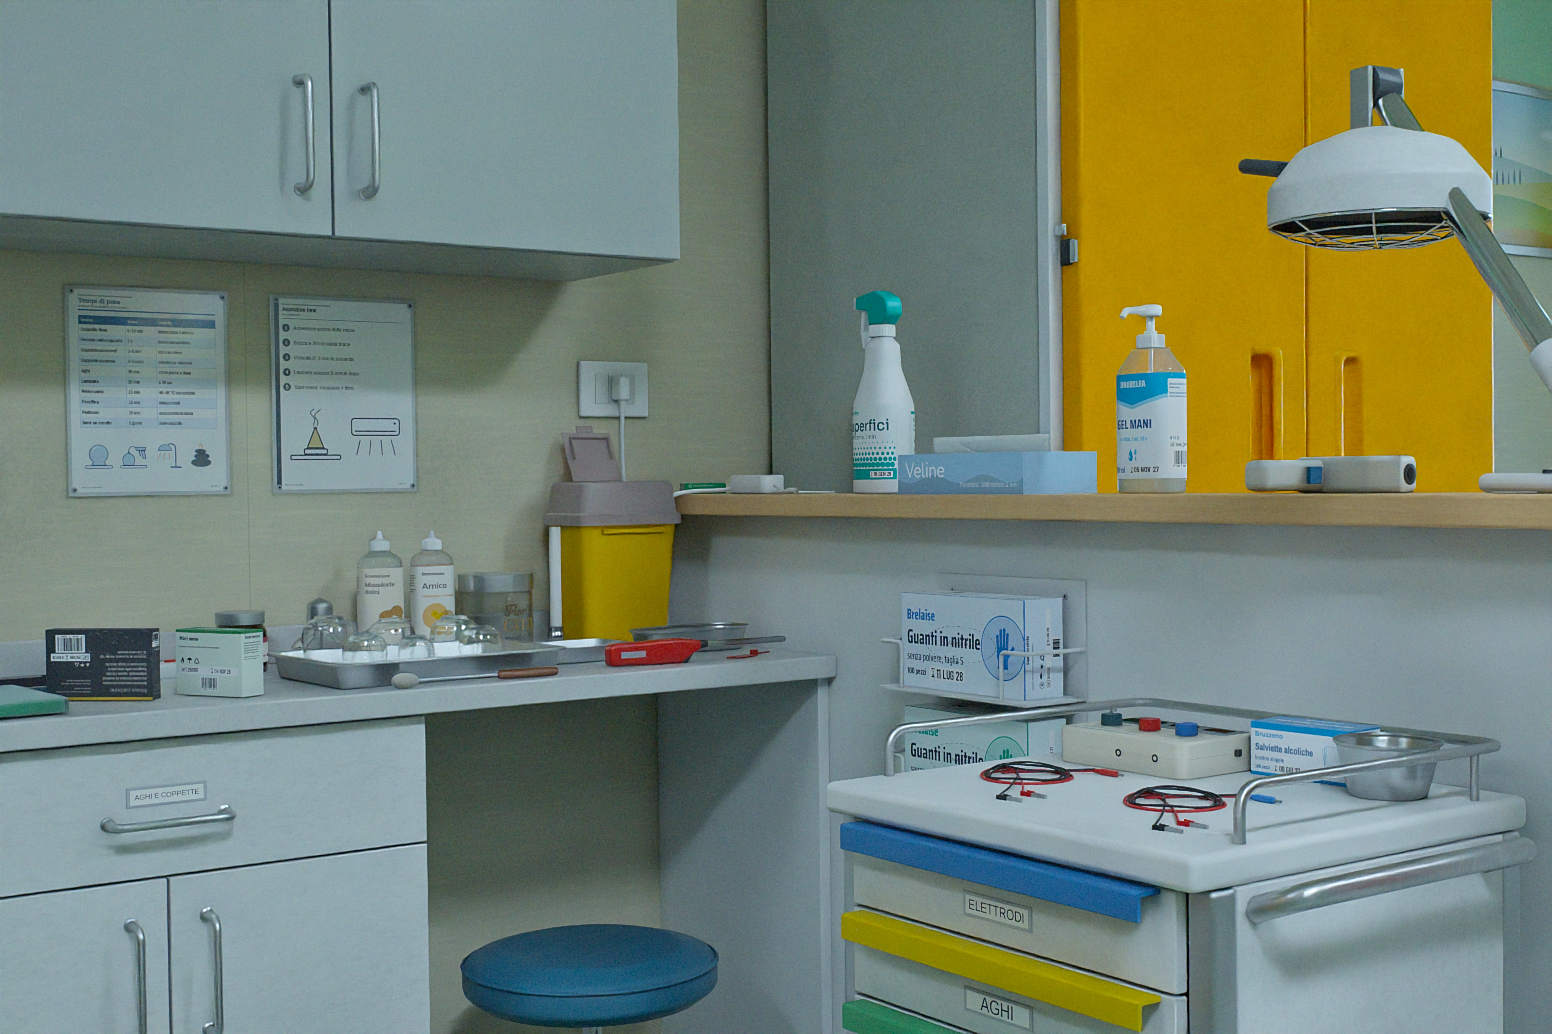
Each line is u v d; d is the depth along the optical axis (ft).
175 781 6.779
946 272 8.606
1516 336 13.869
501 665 7.656
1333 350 8.931
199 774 6.830
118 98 6.991
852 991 5.980
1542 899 5.628
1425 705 5.943
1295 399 8.775
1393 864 4.906
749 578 8.982
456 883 8.942
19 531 7.775
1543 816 5.619
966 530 7.703
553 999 7.713
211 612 8.245
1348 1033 5.070
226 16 7.223
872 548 8.209
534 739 9.176
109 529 7.987
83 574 7.926
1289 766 5.887
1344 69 8.956
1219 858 4.769
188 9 7.138
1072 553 7.208
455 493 8.917
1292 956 4.933
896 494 7.793
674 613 9.532
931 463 7.656
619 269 8.743
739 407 9.856
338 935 7.145
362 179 7.551
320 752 7.096
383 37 7.597
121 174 7.000
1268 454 8.772
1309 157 5.192
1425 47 9.316
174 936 6.783
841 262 9.243
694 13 9.668
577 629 8.871
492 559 9.034
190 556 8.188
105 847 6.638
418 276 8.795
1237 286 8.534
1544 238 14.031
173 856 6.778
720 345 9.783
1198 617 6.700
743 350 9.867
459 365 8.922
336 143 7.486
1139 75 8.154
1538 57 14.003
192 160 7.153
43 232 7.225
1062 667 7.196
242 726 6.853
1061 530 7.254
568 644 8.526
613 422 9.415
